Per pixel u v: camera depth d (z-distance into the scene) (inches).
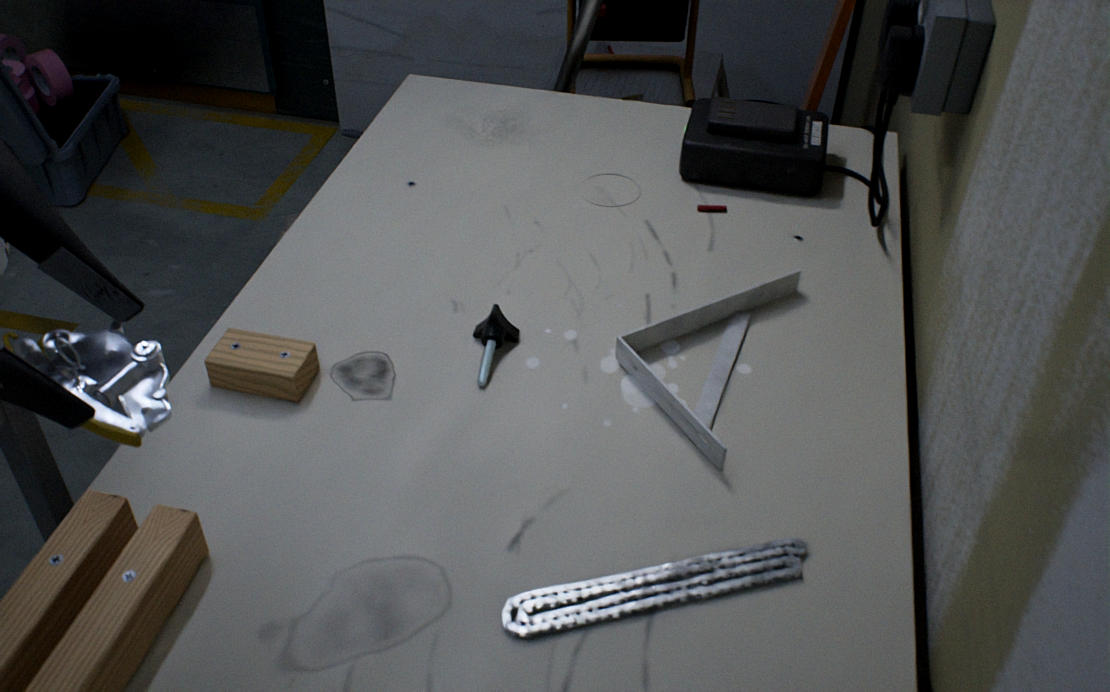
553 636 26.85
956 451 28.20
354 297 37.83
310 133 110.57
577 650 26.54
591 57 61.28
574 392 33.98
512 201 42.87
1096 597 16.80
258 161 106.07
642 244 40.53
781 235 41.06
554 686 25.75
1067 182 22.06
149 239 95.21
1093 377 18.58
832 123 98.61
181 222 97.39
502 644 26.66
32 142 90.29
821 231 41.29
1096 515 17.37
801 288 38.39
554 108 49.17
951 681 24.85
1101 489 17.34
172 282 90.19
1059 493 19.38
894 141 46.89
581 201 42.90
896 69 34.22
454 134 47.19
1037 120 25.36
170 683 25.76
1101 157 20.11
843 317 37.08
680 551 28.99
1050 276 22.18
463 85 50.96
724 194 43.37
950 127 37.28
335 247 40.27
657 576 28.00
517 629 26.70
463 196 43.15
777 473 31.27
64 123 99.72
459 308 37.37
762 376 34.63
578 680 25.88
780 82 94.85
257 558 28.73
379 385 34.20
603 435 32.47
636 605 27.31
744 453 31.90
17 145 90.33
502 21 97.83
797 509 30.19
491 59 100.59
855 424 32.90
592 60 61.32
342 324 36.63
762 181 43.04
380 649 26.53
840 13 63.14
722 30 93.15
